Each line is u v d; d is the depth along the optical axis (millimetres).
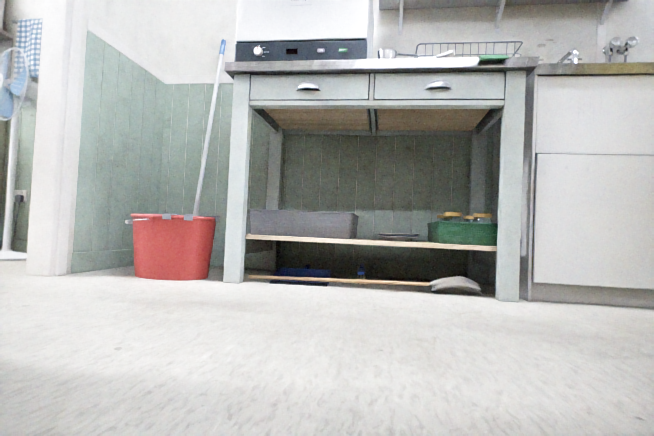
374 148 2033
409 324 965
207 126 2032
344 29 1504
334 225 1576
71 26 1536
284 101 1529
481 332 917
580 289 1423
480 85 1424
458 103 1434
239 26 1565
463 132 1935
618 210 1364
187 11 2214
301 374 599
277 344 748
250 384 552
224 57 2172
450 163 1976
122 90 1852
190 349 694
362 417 468
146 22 2018
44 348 664
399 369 641
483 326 980
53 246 1500
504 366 680
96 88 1687
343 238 1572
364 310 1113
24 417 432
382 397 528
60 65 1509
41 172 1505
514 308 1256
